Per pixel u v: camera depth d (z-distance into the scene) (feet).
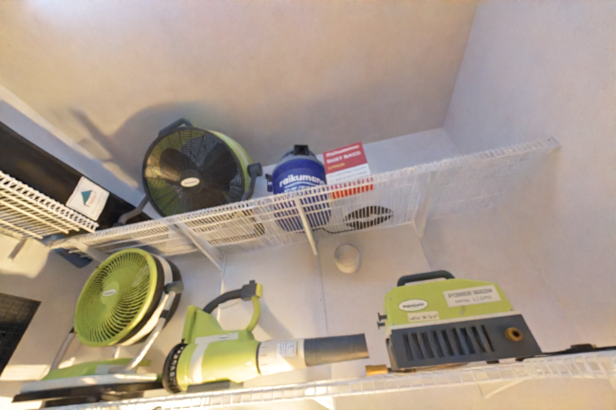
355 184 2.878
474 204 3.674
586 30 1.983
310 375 2.918
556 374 1.265
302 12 3.063
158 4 2.889
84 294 3.181
